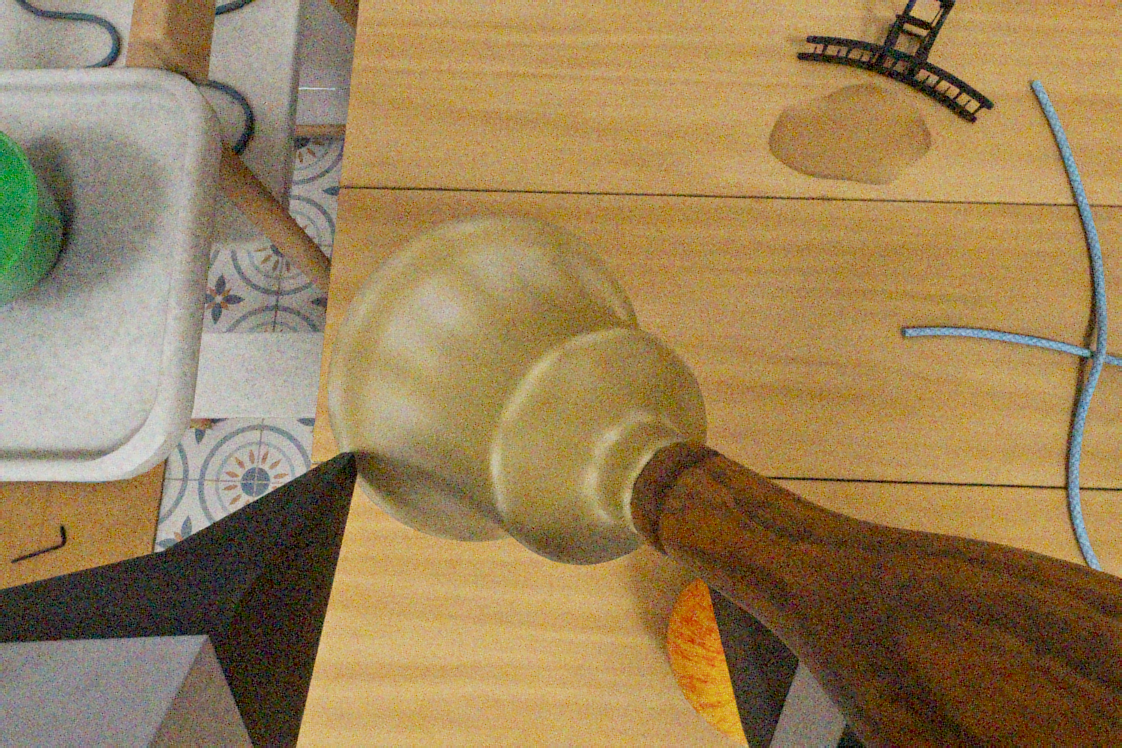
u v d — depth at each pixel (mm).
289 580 93
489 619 305
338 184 1165
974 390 322
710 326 331
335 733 297
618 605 306
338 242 342
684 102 355
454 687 300
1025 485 315
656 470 83
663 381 102
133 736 59
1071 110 350
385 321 124
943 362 325
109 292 336
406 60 362
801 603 59
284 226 502
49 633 72
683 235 340
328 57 960
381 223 344
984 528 310
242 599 77
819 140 349
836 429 320
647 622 304
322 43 930
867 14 363
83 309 334
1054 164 344
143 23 329
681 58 360
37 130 354
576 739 295
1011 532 309
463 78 360
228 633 74
